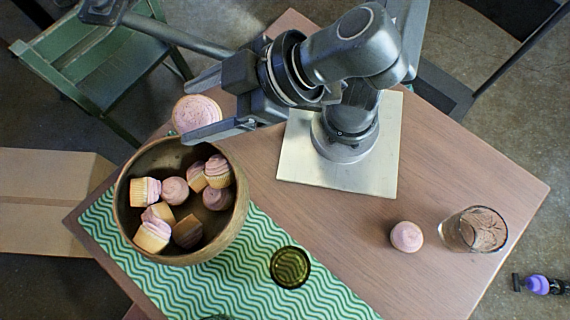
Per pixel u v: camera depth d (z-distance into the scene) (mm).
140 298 670
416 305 662
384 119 779
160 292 672
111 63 1198
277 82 301
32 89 1681
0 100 1663
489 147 767
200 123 409
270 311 659
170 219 654
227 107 806
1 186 1156
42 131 1607
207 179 660
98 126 1613
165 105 1646
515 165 753
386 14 254
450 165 754
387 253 694
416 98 809
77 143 1585
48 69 841
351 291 670
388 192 723
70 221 721
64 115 1633
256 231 710
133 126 1611
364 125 625
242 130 352
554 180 1508
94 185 1190
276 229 711
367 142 712
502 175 746
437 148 767
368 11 256
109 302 1360
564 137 1574
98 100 1150
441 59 1718
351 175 736
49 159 1187
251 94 324
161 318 658
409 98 809
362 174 737
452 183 741
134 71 1186
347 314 657
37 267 1406
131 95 1666
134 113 1633
